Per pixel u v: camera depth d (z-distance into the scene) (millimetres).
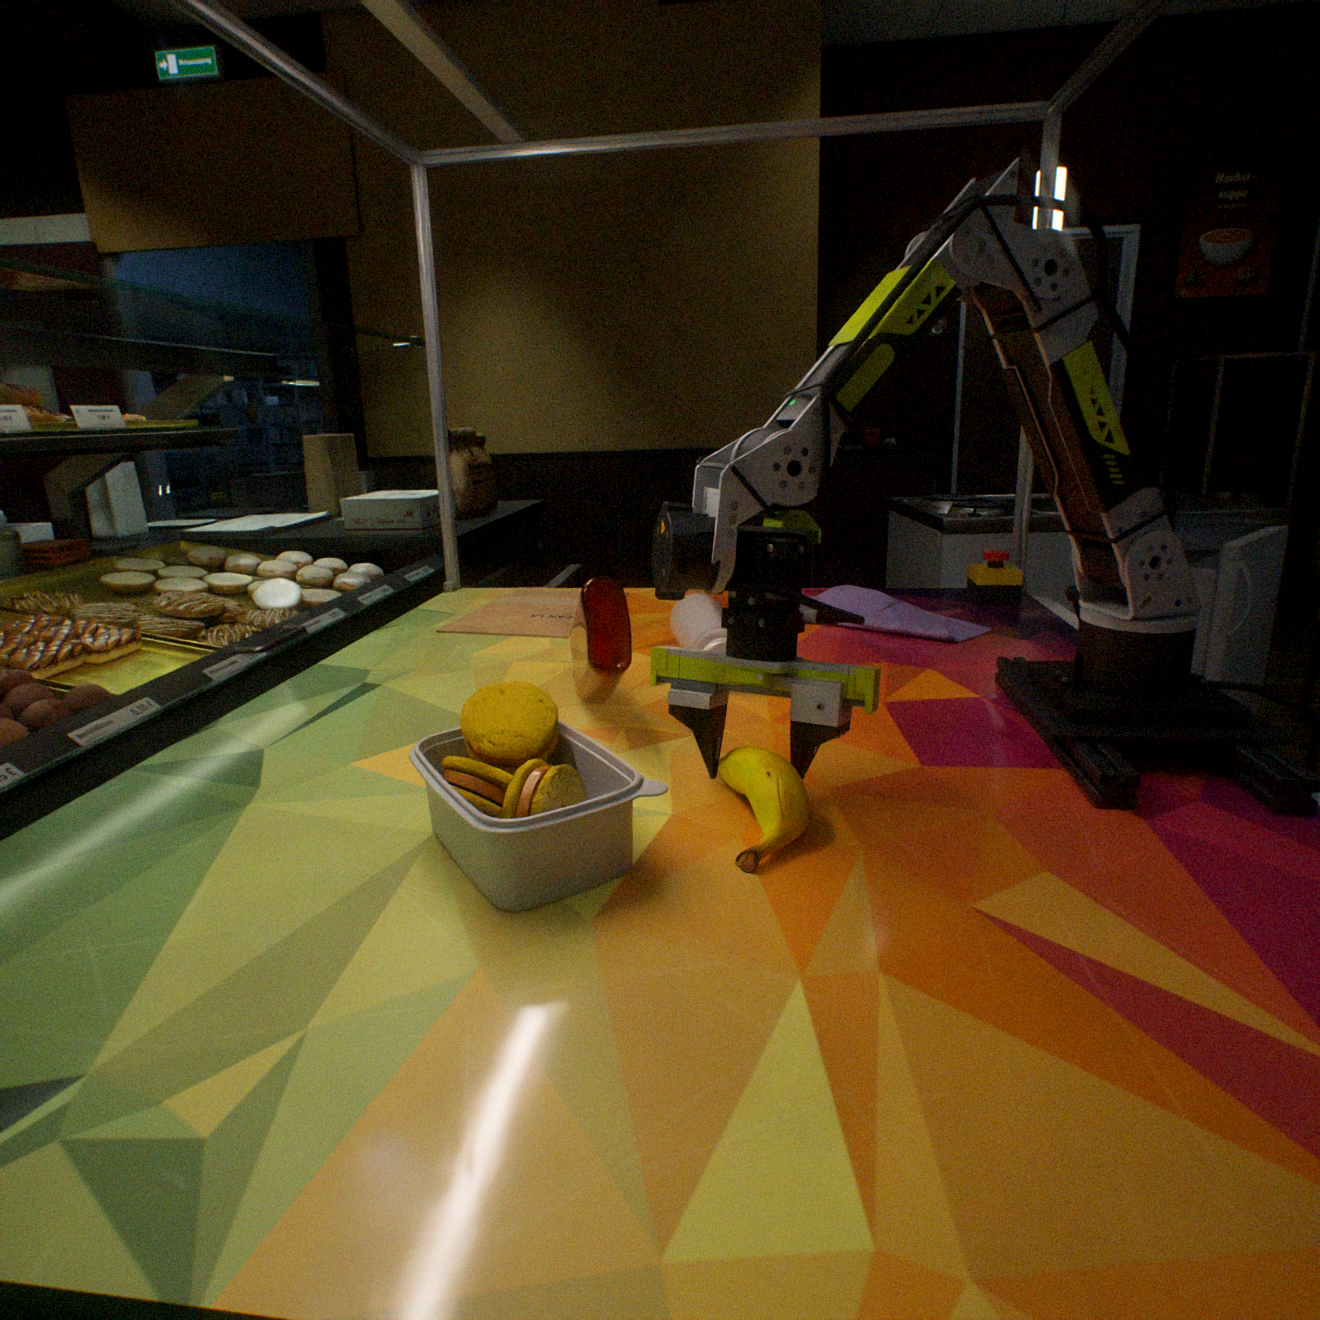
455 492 2435
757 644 642
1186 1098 375
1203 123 4209
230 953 502
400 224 3716
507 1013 445
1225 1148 349
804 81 3361
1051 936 493
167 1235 327
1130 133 4262
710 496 653
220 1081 403
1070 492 718
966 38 4254
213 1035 434
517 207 3632
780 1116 373
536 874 533
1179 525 2358
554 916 531
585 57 3446
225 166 3733
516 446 3900
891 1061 403
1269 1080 383
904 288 586
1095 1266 303
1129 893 533
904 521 2746
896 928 506
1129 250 4425
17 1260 319
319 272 3818
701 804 677
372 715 905
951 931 501
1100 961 469
